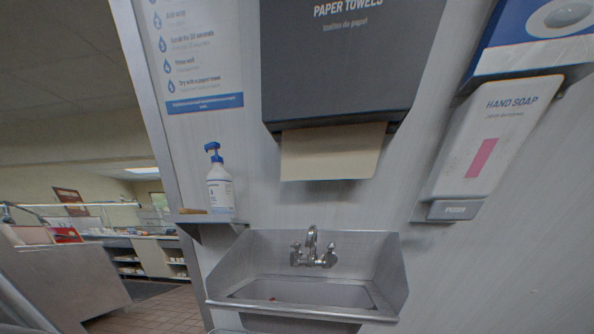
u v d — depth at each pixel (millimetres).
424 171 497
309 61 357
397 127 437
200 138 550
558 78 328
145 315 2175
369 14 315
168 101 514
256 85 464
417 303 726
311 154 481
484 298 664
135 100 2471
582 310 624
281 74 374
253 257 715
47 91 2321
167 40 448
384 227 593
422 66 336
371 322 420
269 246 687
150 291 2948
